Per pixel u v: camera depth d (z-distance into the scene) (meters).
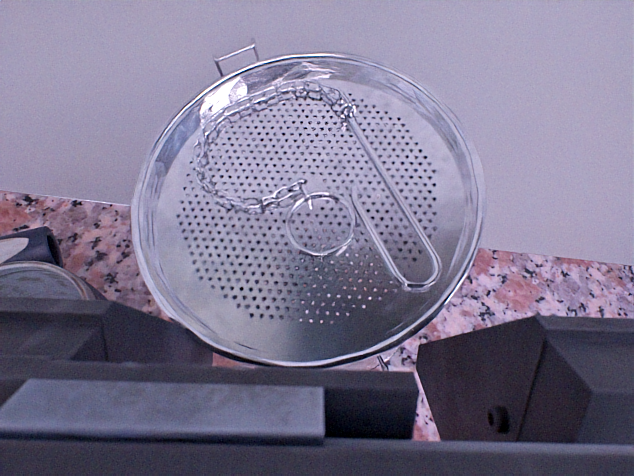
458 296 0.381
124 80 0.258
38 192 0.363
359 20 0.219
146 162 0.152
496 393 0.098
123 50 0.240
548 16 0.213
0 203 0.357
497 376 0.097
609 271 0.423
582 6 0.208
